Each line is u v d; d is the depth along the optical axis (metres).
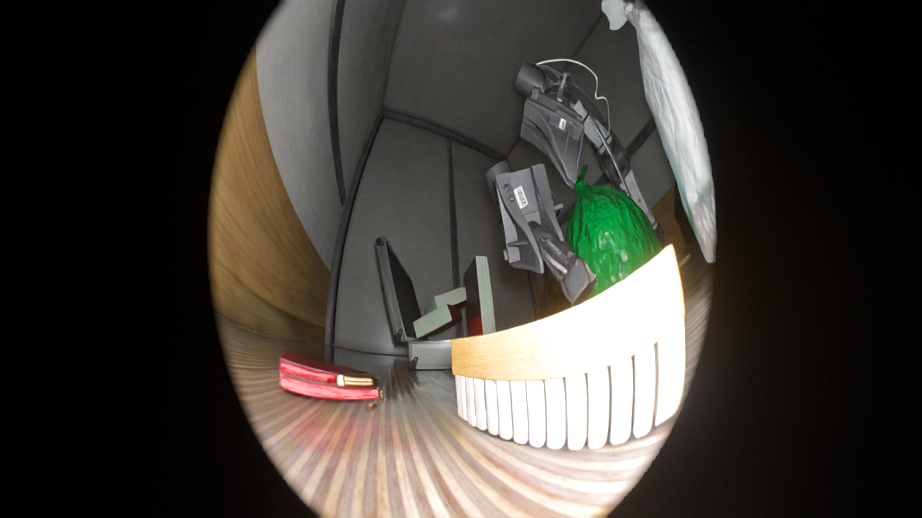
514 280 1.354
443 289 1.039
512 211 0.190
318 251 0.514
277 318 0.200
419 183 1.270
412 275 0.977
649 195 0.490
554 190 1.296
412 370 0.318
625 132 0.621
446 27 0.886
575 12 0.585
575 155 0.176
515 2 0.691
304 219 0.375
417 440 0.065
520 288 1.353
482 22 0.862
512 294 1.286
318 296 0.505
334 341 0.610
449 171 1.484
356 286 0.785
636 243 0.158
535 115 0.198
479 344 0.092
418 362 0.332
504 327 1.134
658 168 0.400
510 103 1.467
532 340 0.064
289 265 0.284
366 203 0.992
